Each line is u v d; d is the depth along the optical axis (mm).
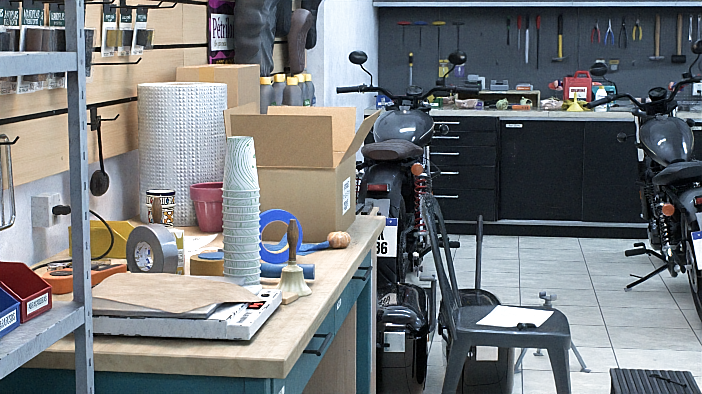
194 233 3237
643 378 3260
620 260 7355
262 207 3106
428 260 7342
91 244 2884
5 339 1738
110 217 3394
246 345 2079
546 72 8811
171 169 3325
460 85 8914
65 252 2954
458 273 6947
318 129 3036
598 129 8012
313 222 3092
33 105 2771
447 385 3894
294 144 3057
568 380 3843
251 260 2425
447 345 4500
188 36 4082
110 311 2103
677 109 8165
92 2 2858
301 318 2276
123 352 2033
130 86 3473
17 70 1671
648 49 8684
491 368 4309
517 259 7381
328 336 2471
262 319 2186
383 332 4398
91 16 3140
